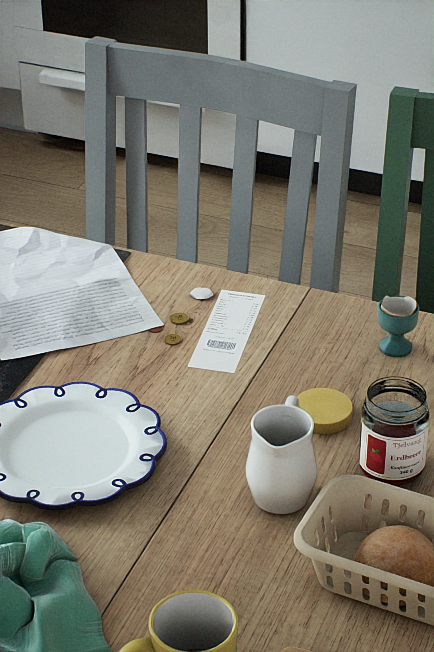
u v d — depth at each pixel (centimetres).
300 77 207.8
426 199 211.2
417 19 326.0
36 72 371.3
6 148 385.2
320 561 146.5
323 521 158.5
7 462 165.1
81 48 361.9
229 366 181.1
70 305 191.4
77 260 200.2
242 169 218.8
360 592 147.1
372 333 186.6
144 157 224.8
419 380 178.6
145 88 218.5
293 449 154.1
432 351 183.4
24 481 161.7
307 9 334.7
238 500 161.4
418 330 187.1
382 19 329.1
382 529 149.7
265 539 156.3
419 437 159.5
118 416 171.2
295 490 156.6
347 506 154.7
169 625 138.0
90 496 159.2
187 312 190.7
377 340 185.4
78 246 203.1
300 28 337.9
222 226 353.0
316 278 218.7
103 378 179.4
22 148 385.2
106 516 159.4
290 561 153.6
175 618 138.0
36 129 380.9
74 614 146.0
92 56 217.8
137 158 225.4
